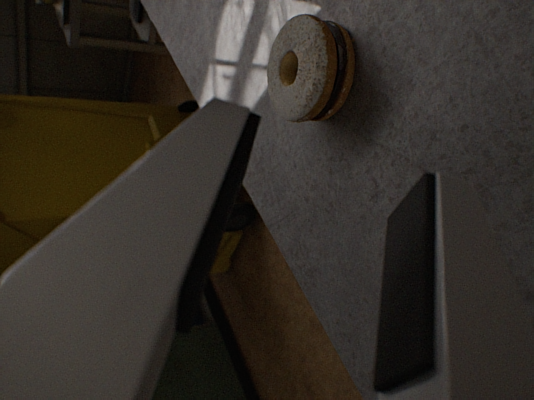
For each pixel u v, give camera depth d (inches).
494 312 2.25
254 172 13.60
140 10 79.94
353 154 9.74
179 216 2.12
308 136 11.10
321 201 10.84
